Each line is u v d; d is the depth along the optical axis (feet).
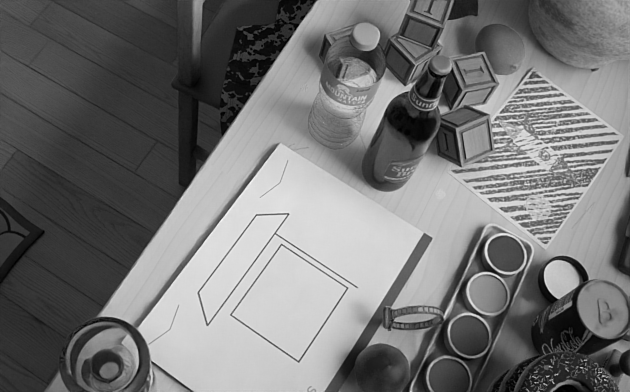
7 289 5.109
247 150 3.027
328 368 2.566
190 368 2.565
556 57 3.208
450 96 3.104
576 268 2.742
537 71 3.221
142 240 5.305
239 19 4.533
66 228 5.343
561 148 3.038
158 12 6.310
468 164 2.877
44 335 4.954
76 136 5.716
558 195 2.929
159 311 2.666
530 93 3.169
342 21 3.354
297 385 2.537
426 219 2.881
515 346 2.627
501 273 2.696
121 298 2.718
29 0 6.365
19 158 5.617
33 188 5.495
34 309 5.042
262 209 2.868
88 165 5.595
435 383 2.500
